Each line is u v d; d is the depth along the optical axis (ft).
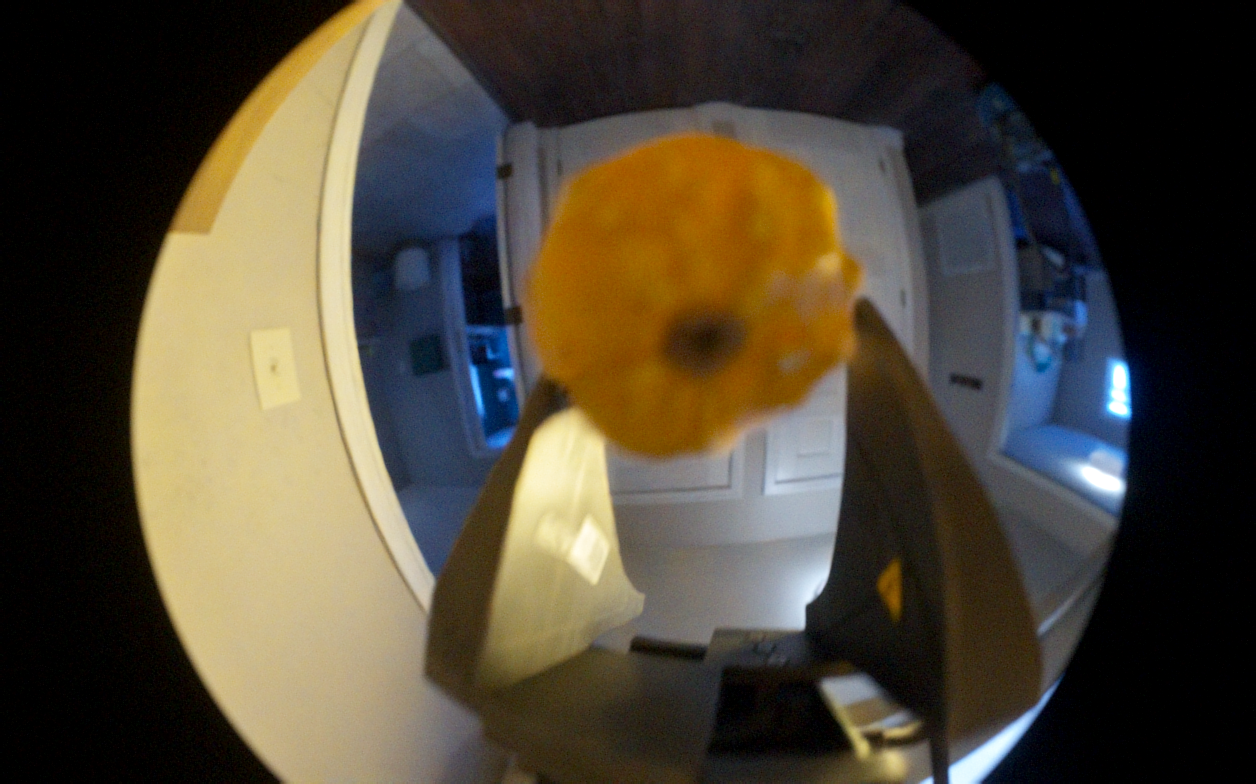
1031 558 1.871
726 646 0.260
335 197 0.849
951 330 4.981
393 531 1.394
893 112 2.009
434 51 1.244
